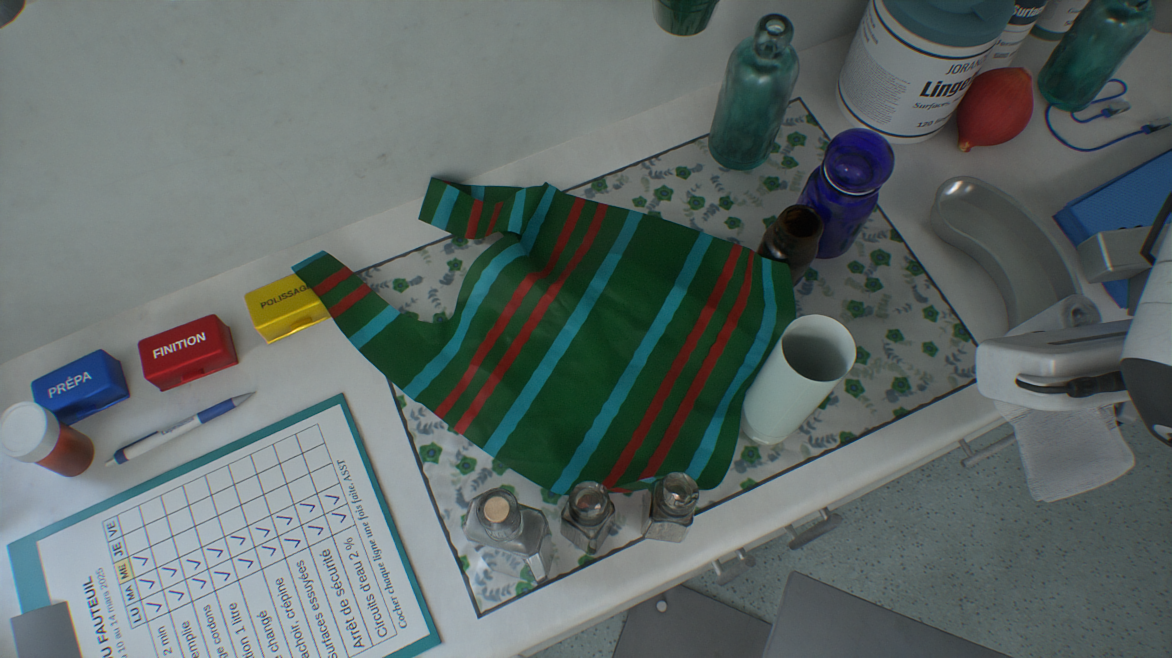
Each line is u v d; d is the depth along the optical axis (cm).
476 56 65.9
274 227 73.9
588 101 77.5
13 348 72.1
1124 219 72.4
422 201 79.2
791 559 148.4
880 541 149.3
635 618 143.8
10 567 65.3
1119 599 142.6
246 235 73.2
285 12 54.5
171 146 60.3
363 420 70.0
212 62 55.4
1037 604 143.1
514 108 73.7
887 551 148.5
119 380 70.5
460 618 63.1
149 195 63.7
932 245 75.6
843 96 80.6
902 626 60.4
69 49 49.3
